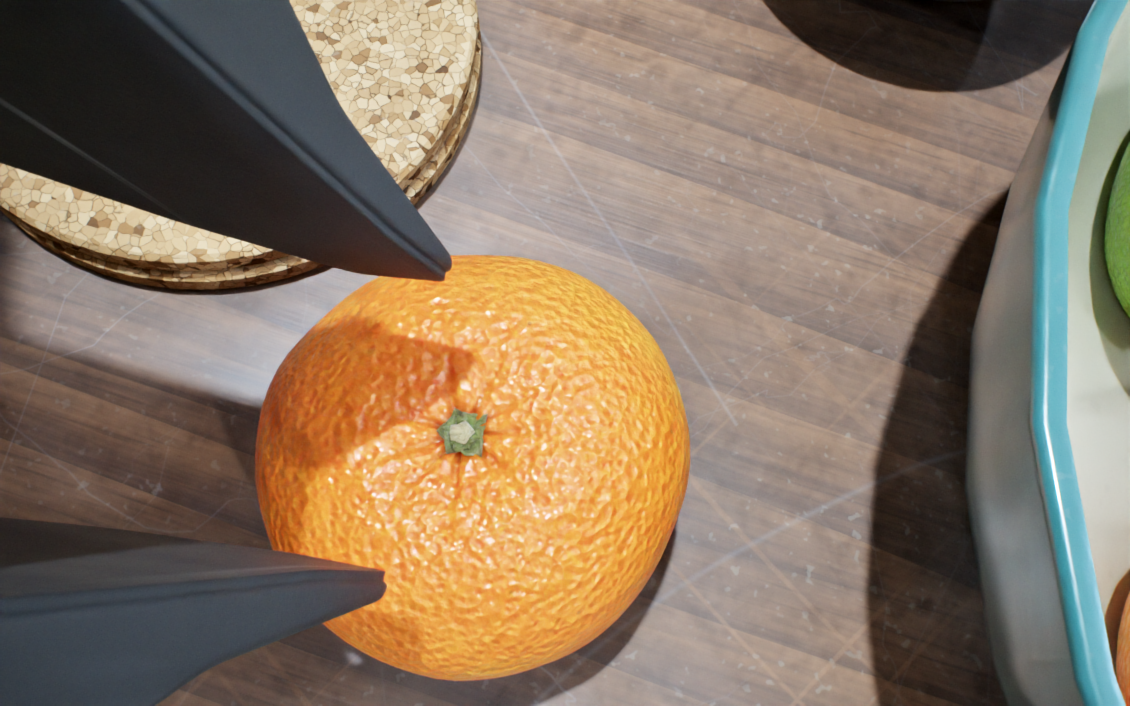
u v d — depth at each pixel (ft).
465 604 0.403
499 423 0.419
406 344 0.429
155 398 0.568
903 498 0.582
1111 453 0.517
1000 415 0.375
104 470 0.553
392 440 0.416
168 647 0.229
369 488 0.408
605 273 0.612
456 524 0.404
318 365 0.434
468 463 0.416
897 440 0.592
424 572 0.401
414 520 0.404
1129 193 0.487
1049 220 0.347
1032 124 0.668
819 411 0.594
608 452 0.416
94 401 0.565
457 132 0.615
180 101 0.240
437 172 0.612
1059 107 0.367
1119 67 0.507
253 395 0.572
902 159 0.653
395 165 0.581
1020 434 0.340
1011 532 0.363
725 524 0.569
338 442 0.415
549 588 0.409
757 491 0.577
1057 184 0.352
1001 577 0.384
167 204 0.320
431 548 0.402
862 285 0.622
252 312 0.588
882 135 0.657
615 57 0.661
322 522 0.412
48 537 0.275
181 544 0.303
